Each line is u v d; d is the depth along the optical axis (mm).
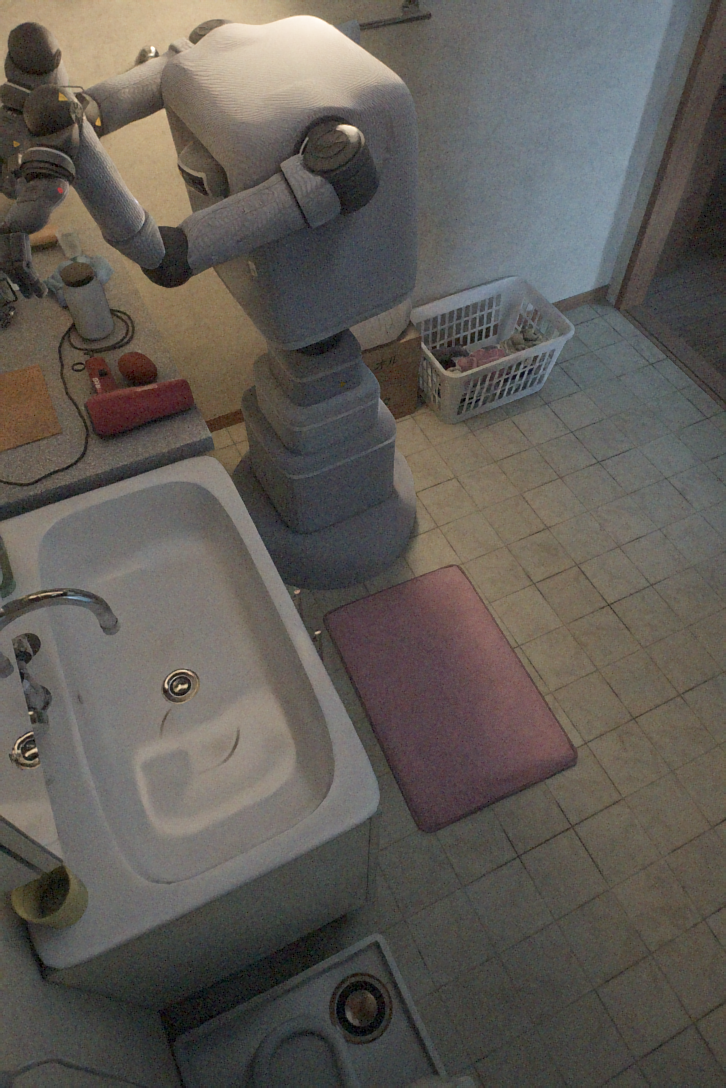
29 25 1051
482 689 1965
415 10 1749
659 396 2624
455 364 2651
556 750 1871
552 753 1867
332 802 1042
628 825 1778
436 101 2001
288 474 1851
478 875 1713
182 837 1142
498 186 2309
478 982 1588
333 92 1190
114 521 1393
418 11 1742
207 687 1291
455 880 1707
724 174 3504
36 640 1182
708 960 1607
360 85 1206
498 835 1764
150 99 1386
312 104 1164
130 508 1390
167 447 1405
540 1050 1513
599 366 2715
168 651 1332
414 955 1619
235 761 1215
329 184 1149
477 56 1953
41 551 1303
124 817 1120
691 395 2627
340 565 2064
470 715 1923
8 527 1320
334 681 1989
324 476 1890
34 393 1483
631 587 2165
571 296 2856
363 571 2117
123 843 1050
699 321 2863
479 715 1923
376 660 2013
